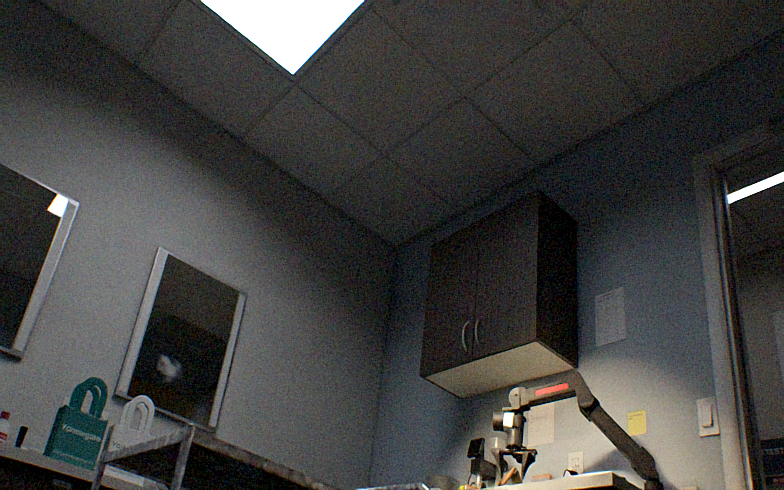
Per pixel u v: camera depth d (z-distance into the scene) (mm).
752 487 2082
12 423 2525
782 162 3119
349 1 2747
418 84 3054
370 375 3808
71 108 2991
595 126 3106
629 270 2739
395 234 4092
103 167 3023
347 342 3751
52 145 2891
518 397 2375
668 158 2788
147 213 3113
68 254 2820
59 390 2663
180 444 1662
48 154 2869
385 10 2758
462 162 3448
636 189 2863
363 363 3794
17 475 2044
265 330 3395
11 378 2560
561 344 2721
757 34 2595
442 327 3095
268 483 1873
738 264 3782
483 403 3127
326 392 3562
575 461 2610
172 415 2931
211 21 2944
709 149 2632
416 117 3230
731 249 2471
